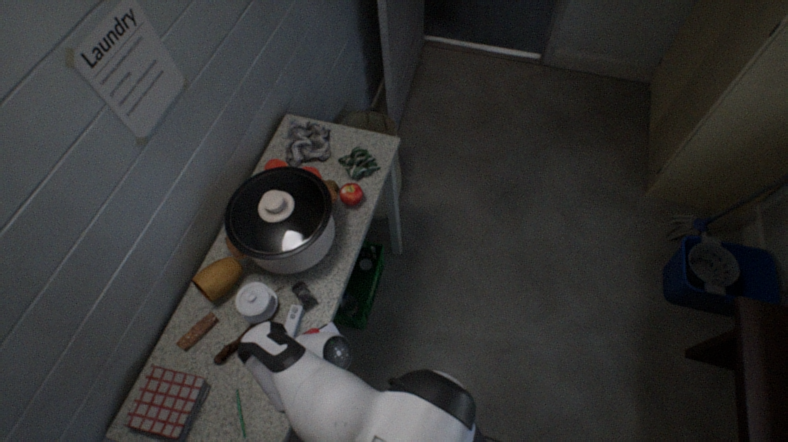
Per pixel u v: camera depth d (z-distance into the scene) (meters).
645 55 2.679
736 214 2.321
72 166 0.863
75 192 0.883
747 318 1.610
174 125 1.104
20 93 0.741
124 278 1.063
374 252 2.300
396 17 2.202
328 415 0.510
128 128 0.971
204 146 1.236
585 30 2.657
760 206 2.209
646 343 2.021
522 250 2.274
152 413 1.081
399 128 2.709
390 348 2.054
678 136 2.089
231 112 1.320
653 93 2.612
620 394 1.919
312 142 1.517
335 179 1.456
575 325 2.074
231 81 1.285
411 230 2.356
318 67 1.823
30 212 0.804
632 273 2.190
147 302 1.162
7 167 0.748
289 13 1.504
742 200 1.956
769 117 1.781
